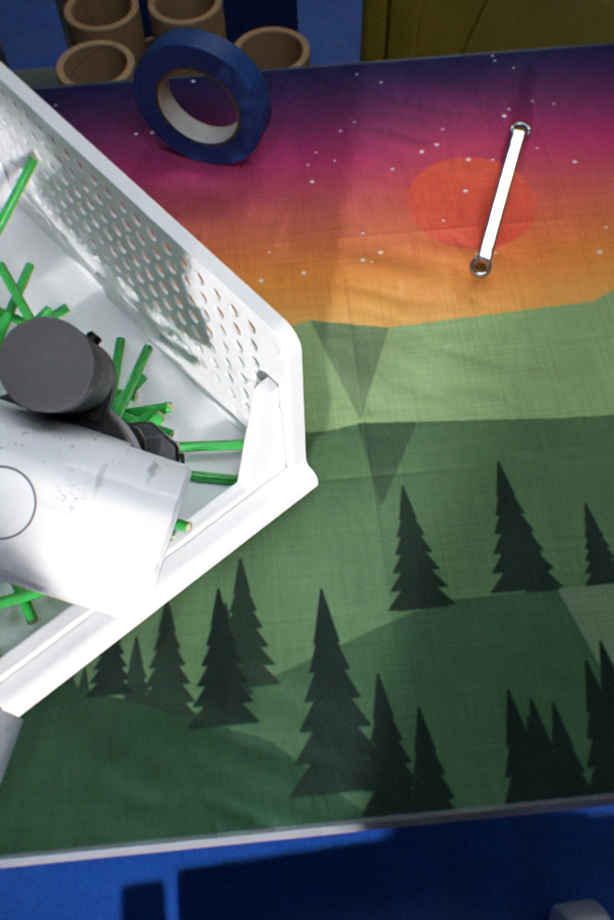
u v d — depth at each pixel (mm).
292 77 965
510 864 1255
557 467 713
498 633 644
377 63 973
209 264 586
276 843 1275
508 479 708
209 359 681
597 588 660
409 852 1265
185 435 723
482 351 773
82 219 727
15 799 593
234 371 653
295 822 582
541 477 708
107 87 963
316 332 787
